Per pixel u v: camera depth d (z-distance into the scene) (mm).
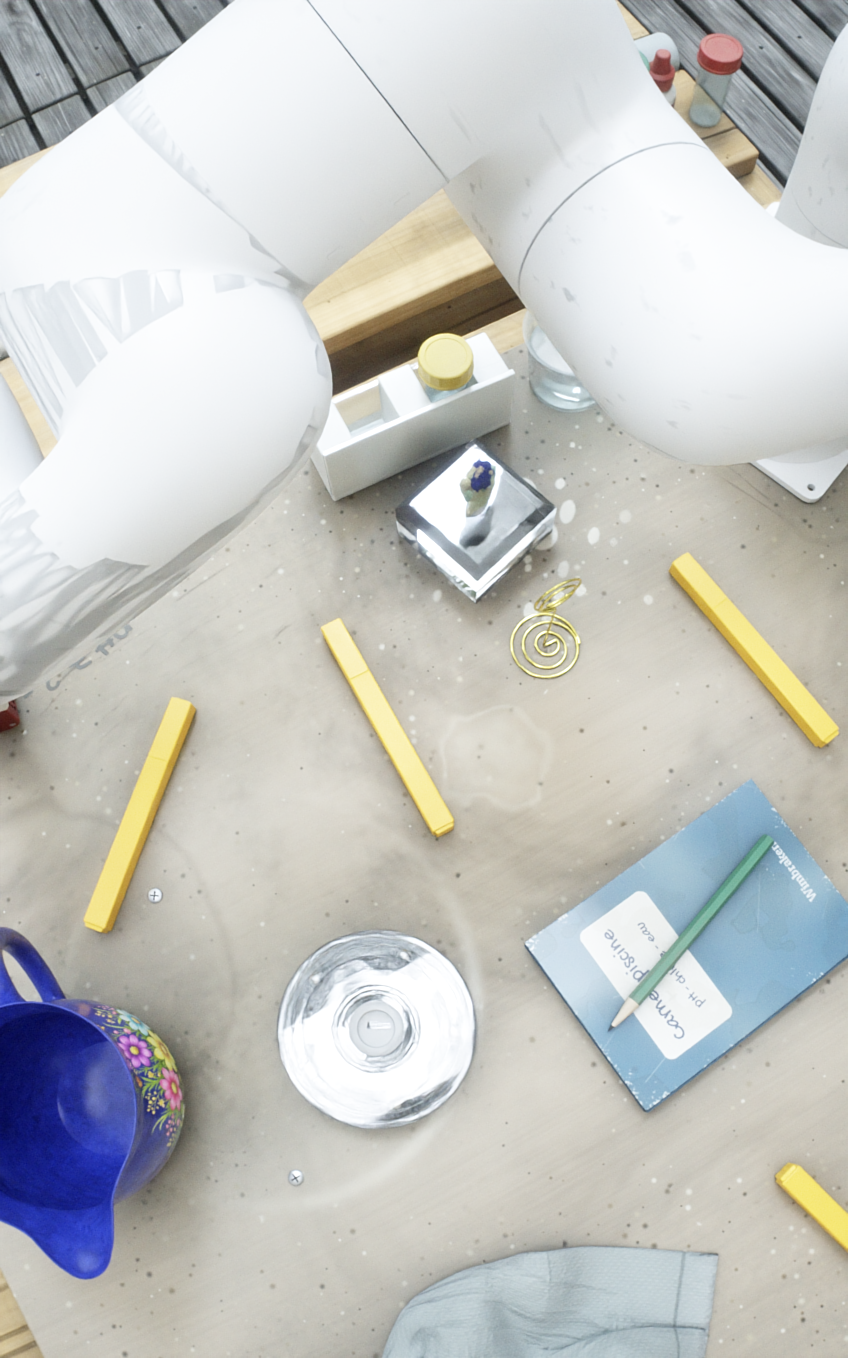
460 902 575
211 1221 524
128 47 1763
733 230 309
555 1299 495
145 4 1798
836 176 468
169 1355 502
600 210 318
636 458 657
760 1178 526
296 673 617
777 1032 550
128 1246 520
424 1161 533
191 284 282
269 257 292
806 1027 550
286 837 588
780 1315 503
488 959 565
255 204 280
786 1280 509
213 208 279
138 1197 528
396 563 637
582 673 614
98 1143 534
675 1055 536
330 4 260
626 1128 536
